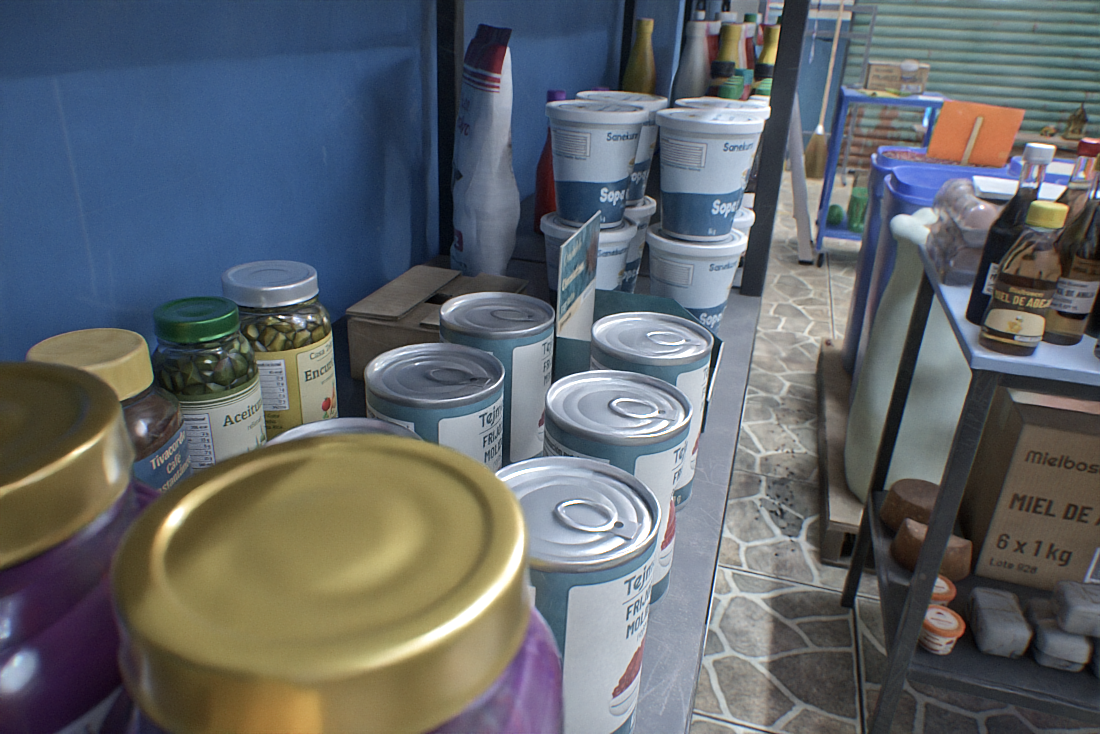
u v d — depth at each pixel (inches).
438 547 4.27
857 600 69.76
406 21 34.33
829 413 91.48
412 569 4.12
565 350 24.21
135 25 20.53
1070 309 38.99
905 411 68.11
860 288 97.59
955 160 88.95
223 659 3.43
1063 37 227.51
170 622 3.61
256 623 3.70
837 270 160.27
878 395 69.52
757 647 64.07
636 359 18.12
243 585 3.95
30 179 18.36
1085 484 50.01
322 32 28.50
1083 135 235.46
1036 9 226.83
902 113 246.60
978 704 59.68
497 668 4.03
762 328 128.99
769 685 60.50
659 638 16.07
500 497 4.64
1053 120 235.92
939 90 241.36
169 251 22.97
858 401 72.74
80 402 5.56
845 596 68.37
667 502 15.79
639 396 16.48
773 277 154.19
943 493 42.06
